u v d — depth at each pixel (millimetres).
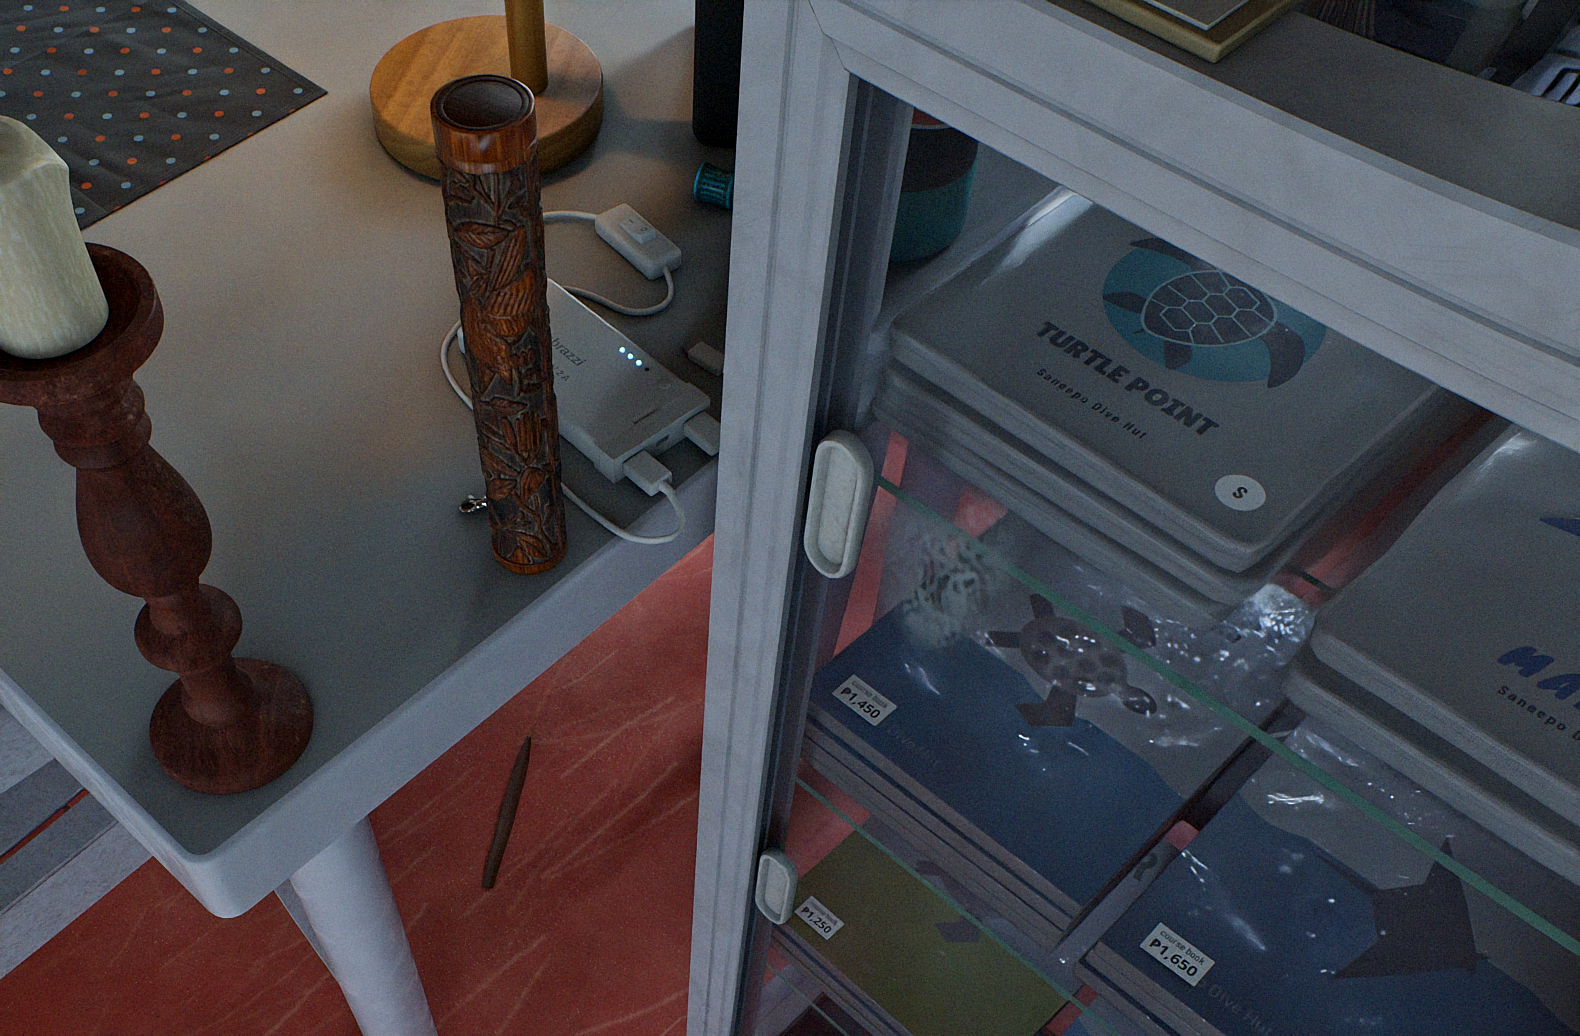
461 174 516
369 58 935
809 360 541
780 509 614
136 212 851
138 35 949
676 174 864
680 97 907
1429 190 336
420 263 823
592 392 741
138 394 486
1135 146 385
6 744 768
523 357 586
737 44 819
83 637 678
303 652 672
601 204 849
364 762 652
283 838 641
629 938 1403
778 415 572
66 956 1401
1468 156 339
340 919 890
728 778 815
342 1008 1367
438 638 676
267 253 829
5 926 960
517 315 567
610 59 930
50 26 954
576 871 1444
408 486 729
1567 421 348
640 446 723
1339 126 347
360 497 725
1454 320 350
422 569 699
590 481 729
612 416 731
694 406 734
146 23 956
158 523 514
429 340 788
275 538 711
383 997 998
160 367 779
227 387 769
